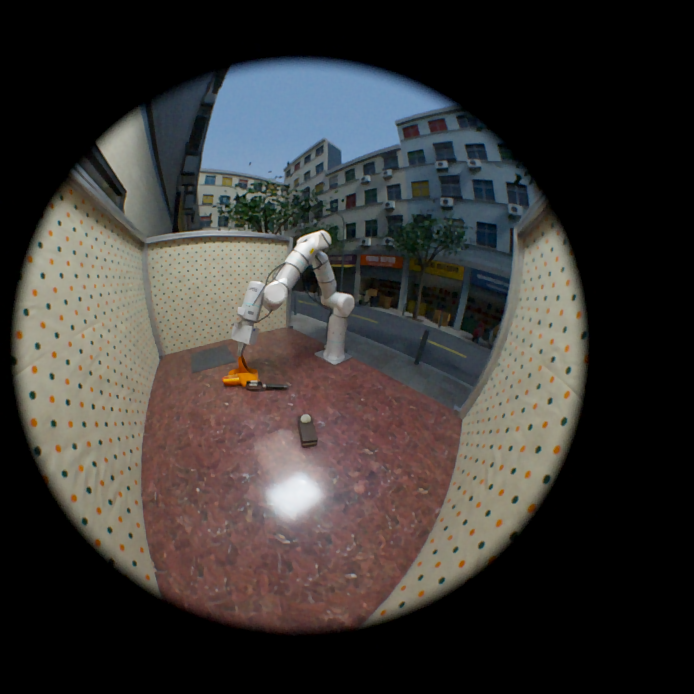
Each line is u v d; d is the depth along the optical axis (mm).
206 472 332
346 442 484
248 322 718
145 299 726
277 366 951
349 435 512
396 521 196
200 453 389
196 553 101
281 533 204
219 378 799
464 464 234
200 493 263
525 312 151
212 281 1052
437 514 165
